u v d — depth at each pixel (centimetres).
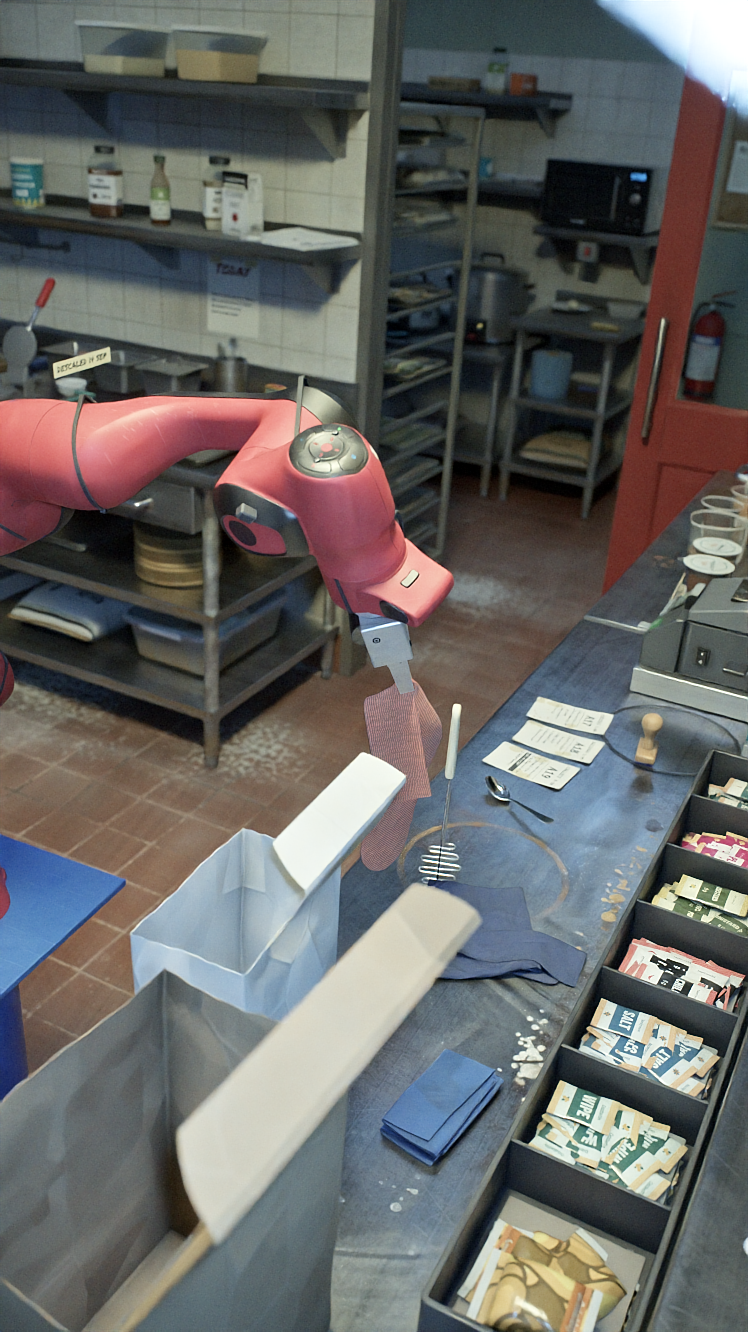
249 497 107.1
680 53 516.2
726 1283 84.5
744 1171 93.6
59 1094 81.6
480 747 181.3
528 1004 131.0
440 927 68.5
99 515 373.5
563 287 580.4
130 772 333.6
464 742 360.8
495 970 134.1
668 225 322.1
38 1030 242.9
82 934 270.5
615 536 364.5
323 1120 80.7
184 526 303.8
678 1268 85.5
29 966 156.1
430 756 135.4
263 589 333.8
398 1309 97.3
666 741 186.7
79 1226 89.9
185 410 119.4
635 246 515.5
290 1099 56.2
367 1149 111.8
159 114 346.8
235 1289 74.6
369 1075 120.1
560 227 532.6
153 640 346.3
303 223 338.8
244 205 324.6
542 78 547.1
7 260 394.5
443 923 68.8
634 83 529.6
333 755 348.8
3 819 309.2
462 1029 126.8
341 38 312.8
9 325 400.7
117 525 366.4
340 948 137.4
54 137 367.0
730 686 194.7
